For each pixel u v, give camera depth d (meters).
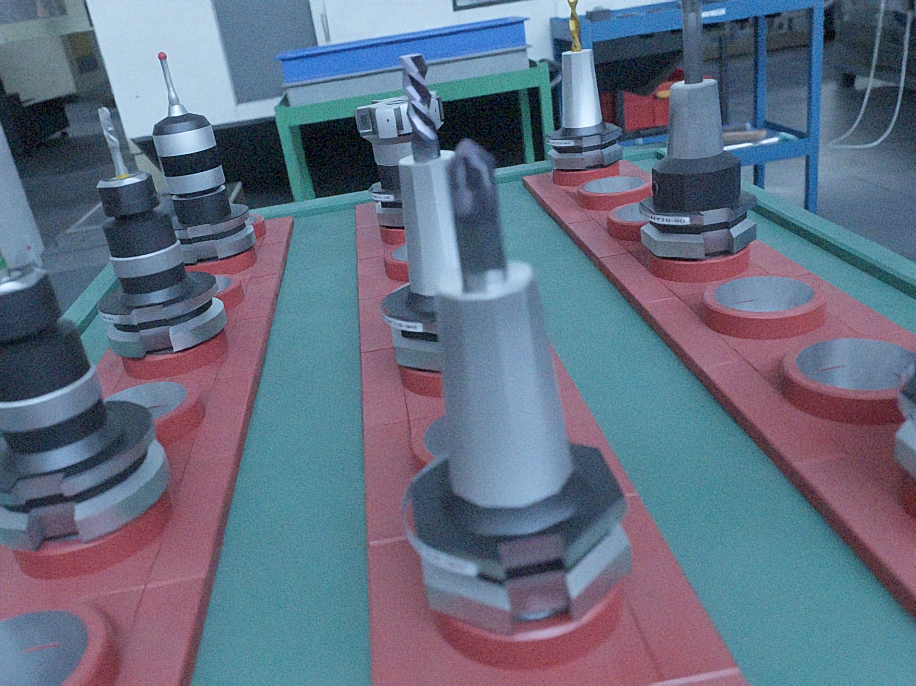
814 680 0.218
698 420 0.343
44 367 0.275
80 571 0.291
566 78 0.668
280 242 0.656
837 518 0.266
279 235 0.676
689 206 0.447
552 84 2.023
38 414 0.277
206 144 0.571
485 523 0.217
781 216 0.547
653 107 3.810
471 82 1.996
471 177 0.193
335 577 0.284
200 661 0.256
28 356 0.272
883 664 0.219
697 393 0.363
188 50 2.237
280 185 2.971
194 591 0.275
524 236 0.607
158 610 0.268
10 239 2.677
